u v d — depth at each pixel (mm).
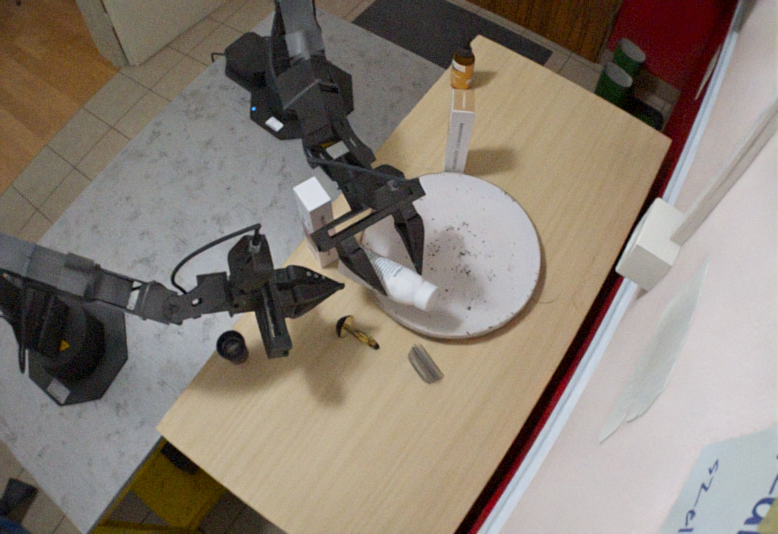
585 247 926
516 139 1010
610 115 1038
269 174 1103
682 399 290
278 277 725
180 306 660
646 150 1008
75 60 2147
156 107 2024
